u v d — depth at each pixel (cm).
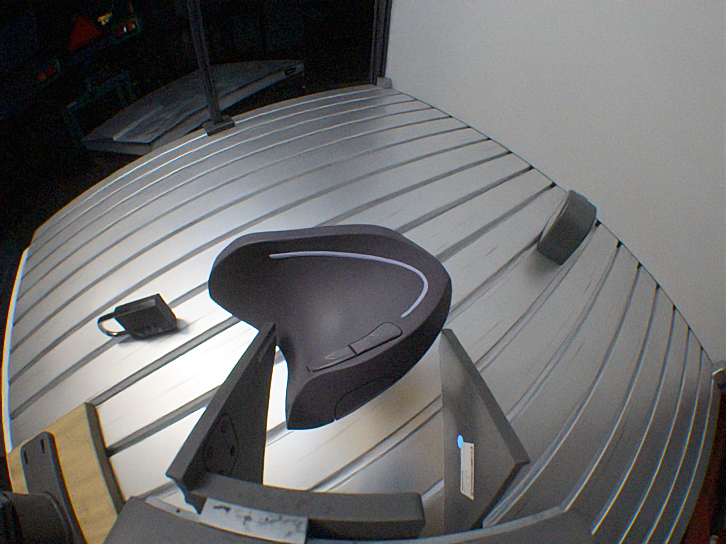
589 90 26.0
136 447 15.1
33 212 157.3
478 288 27.2
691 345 22.4
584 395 21.0
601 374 21.2
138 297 23.3
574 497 14.4
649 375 20.5
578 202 24.6
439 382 21.0
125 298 23.1
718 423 53.7
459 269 27.7
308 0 422.5
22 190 191.7
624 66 18.9
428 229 30.7
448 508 7.8
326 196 33.0
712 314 19.7
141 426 16.3
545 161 39.9
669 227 24.3
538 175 41.1
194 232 28.8
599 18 16.9
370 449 17.9
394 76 57.5
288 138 41.7
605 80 22.8
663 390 19.1
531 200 38.2
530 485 15.7
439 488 17.0
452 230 30.9
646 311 25.8
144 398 17.8
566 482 15.4
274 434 18.9
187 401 18.4
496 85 39.1
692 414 16.6
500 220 34.5
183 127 65.4
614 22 15.5
